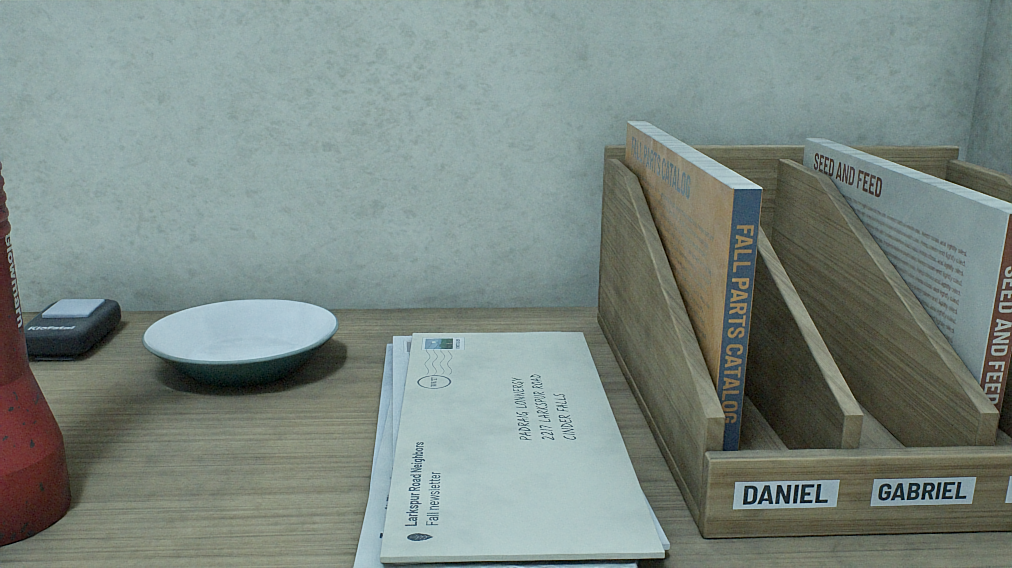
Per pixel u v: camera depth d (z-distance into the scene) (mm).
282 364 499
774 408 445
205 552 357
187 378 523
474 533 352
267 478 414
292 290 642
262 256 633
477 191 630
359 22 593
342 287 643
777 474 363
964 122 637
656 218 484
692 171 413
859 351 478
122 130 603
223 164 614
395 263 641
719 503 365
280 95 603
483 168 625
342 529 374
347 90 605
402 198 628
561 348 544
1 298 349
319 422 470
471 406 464
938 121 636
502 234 640
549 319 628
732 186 358
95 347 568
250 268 635
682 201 431
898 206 454
